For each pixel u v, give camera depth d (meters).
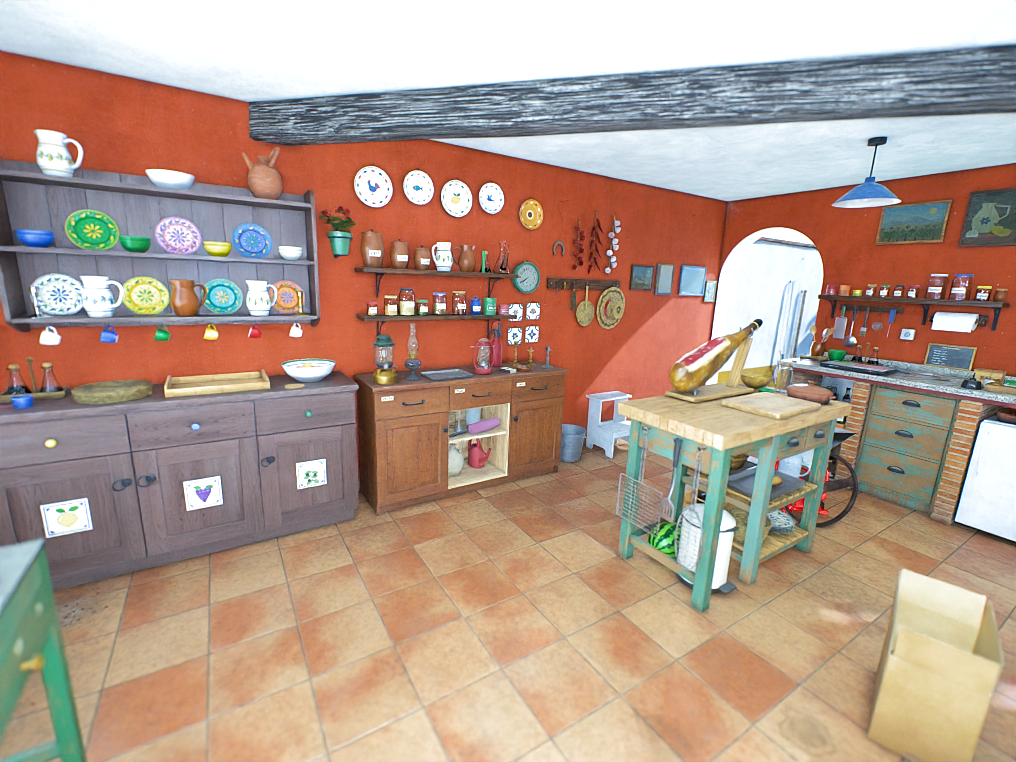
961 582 2.452
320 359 2.852
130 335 2.400
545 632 1.995
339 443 2.678
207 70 2.100
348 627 1.982
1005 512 2.829
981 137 2.605
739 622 2.097
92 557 2.152
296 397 2.497
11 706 0.951
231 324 2.633
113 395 2.109
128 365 2.421
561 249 3.771
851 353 3.962
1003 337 3.184
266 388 2.468
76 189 2.174
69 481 2.058
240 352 2.685
